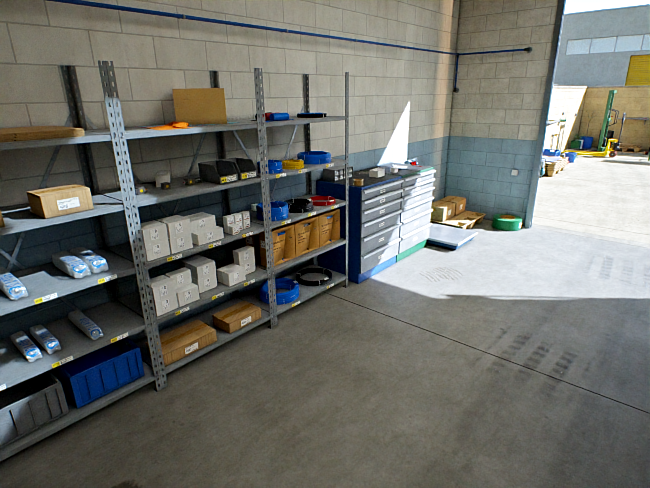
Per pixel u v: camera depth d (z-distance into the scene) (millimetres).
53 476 2139
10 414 2159
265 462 2204
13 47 2216
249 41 3321
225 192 3433
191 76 3010
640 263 4664
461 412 2530
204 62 3065
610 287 4106
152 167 2928
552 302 3830
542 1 5160
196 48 2995
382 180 4201
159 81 2842
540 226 5981
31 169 2388
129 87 2702
